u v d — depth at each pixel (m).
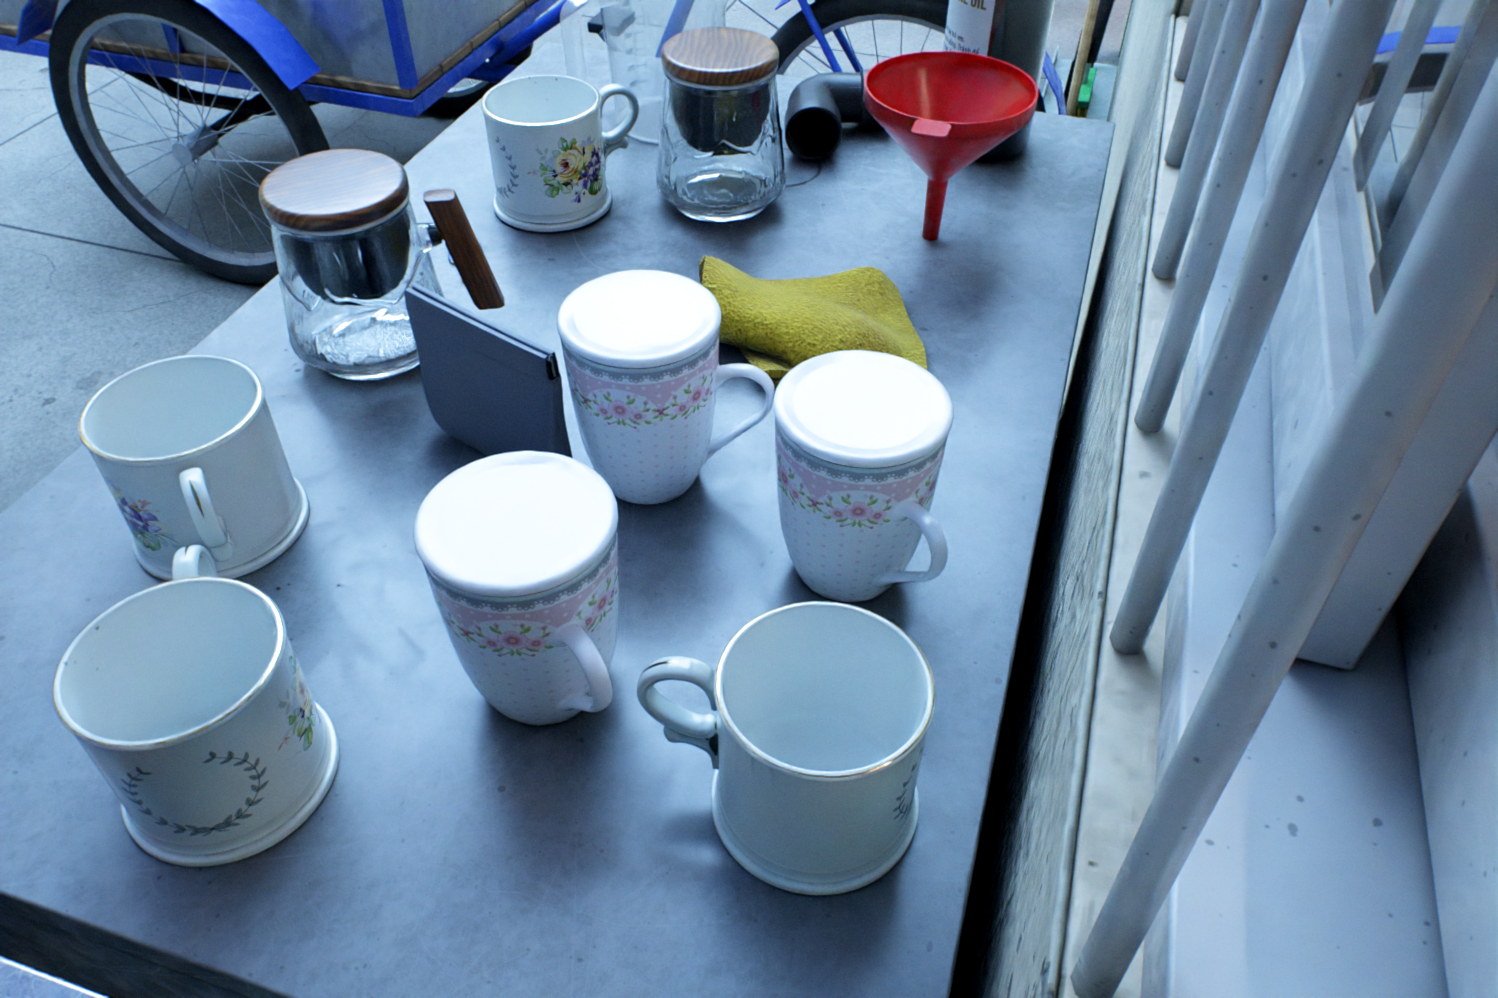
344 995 0.445
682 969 0.454
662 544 0.627
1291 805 0.306
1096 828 0.334
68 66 2.098
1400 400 0.158
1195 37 0.702
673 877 0.483
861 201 0.908
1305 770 0.315
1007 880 0.505
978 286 0.819
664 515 0.643
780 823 0.451
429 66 2.066
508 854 0.490
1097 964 0.283
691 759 0.525
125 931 0.463
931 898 0.477
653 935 0.464
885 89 0.825
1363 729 0.325
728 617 0.589
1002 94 0.822
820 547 0.558
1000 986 0.423
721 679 0.454
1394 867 0.293
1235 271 0.502
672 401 0.585
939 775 0.520
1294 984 0.271
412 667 0.563
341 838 0.494
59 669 0.454
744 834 0.476
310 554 0.618
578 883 0.480
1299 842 0.298
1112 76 3.134
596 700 0.467
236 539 0.595
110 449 0.593
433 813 0.504
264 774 0.471
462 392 0.640
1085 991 0.293
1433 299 0.148
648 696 0.475
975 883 0.782
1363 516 0.174
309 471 0.667
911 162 0.957
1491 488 0.318
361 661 0.565
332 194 0.663
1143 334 0.519
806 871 0.471
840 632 0.493
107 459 0.548
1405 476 0.287
